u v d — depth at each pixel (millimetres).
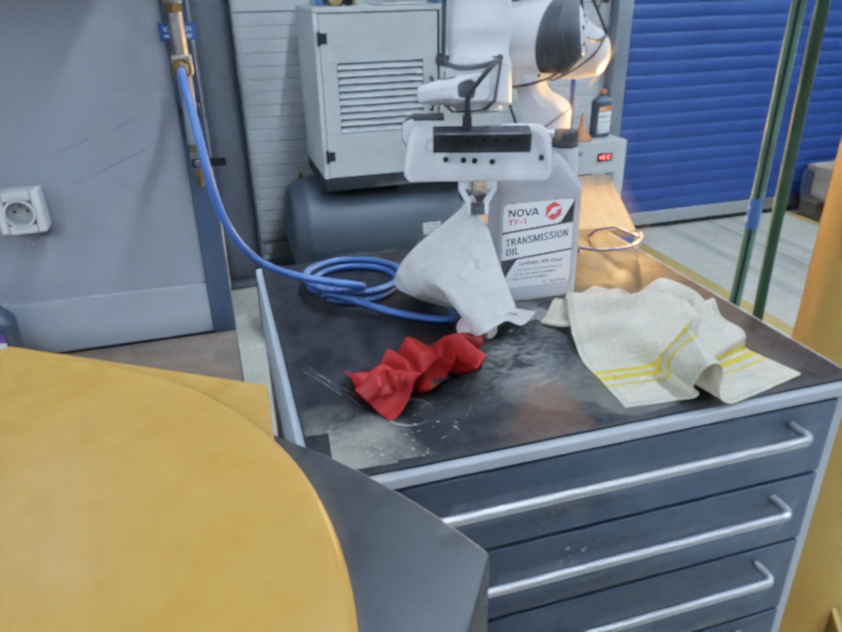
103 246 1188
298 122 3651
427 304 1112
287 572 273
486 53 881
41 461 340
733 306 1084
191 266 1247
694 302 988
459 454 757
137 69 1173
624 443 813
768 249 1390
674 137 4271
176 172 1173
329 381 902
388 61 3056
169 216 1199
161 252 1312
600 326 952
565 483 811
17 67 1045
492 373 913
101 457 342
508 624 888
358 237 3368
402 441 781
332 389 884
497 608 869
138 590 266
